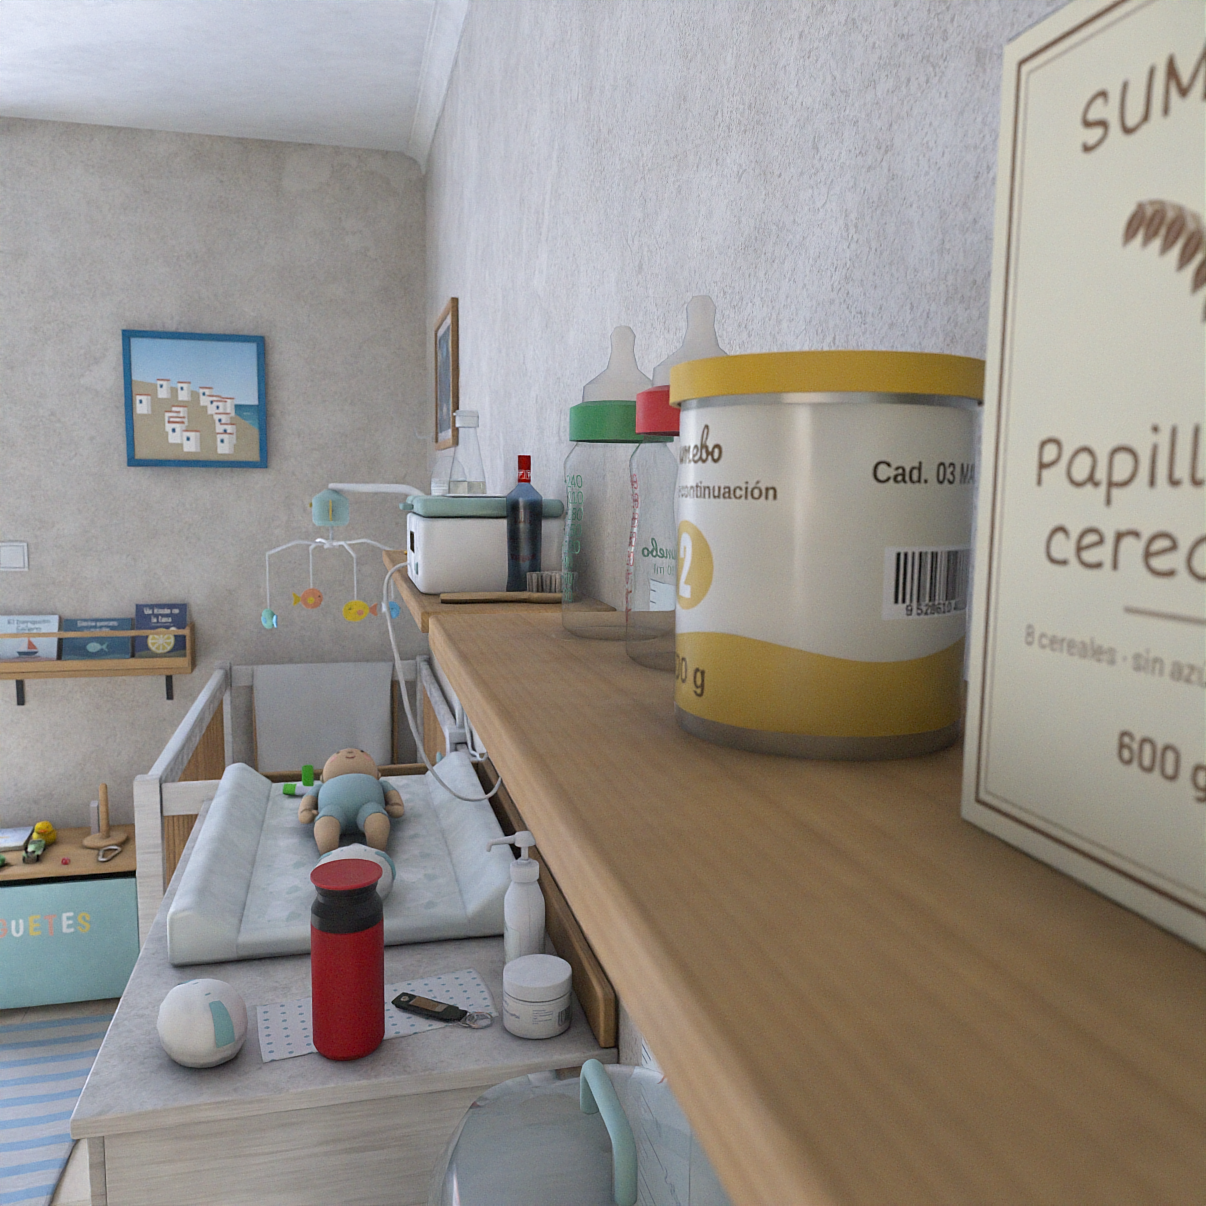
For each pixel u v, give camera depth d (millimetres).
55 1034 2725
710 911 205
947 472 317
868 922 201
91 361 3018
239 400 3104
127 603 3120
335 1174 1017
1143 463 202
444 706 2608
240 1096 975
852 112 555
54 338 2987
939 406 312
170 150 3003
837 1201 123
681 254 834
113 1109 952
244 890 1363
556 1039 1080
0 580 3027
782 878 223
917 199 495
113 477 3069
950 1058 153
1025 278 235
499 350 1779
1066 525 223
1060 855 227
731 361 315
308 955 1265
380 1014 1051
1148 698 201
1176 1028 163
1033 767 235
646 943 193
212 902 1266
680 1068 172
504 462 1747
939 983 176
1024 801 239
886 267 524
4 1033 2722
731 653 329
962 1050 156
